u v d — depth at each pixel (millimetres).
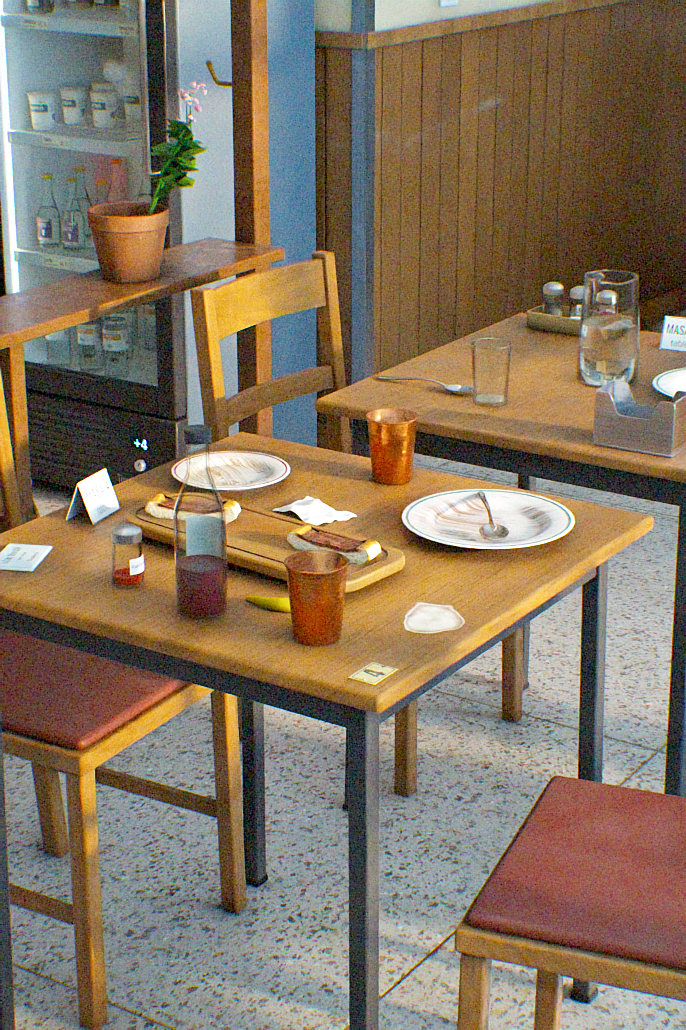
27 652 2991
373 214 5091
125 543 2423
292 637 2305
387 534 2627
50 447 5010
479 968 2303
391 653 2261
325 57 4996
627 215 6389
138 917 3149
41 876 3268
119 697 2841
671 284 6788
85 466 4965
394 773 3526
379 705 2155
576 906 2306
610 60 6078
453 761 3659
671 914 2290
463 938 2291
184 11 4494
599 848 2433
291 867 3296
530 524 2644
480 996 2315
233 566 2517
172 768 3632
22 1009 2909
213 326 3503
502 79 5537
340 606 2274
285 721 3817
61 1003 2924
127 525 2434
